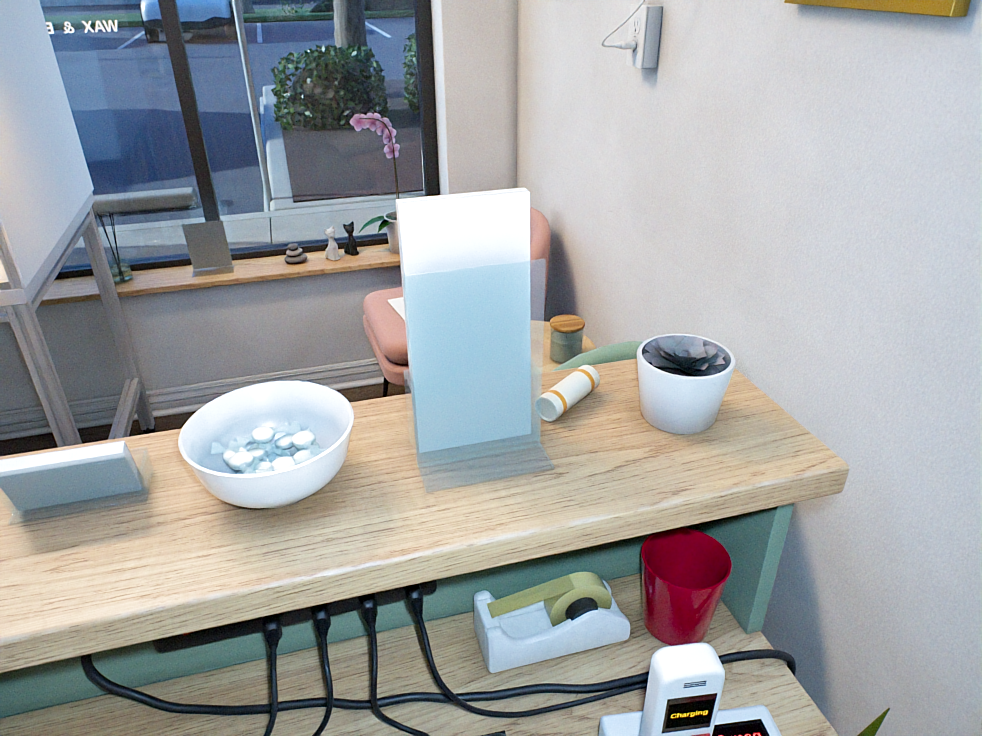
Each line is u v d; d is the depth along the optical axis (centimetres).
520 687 68.2
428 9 226.5
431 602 75.2
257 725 66.1
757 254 123.0
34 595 48.4
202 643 65.2
